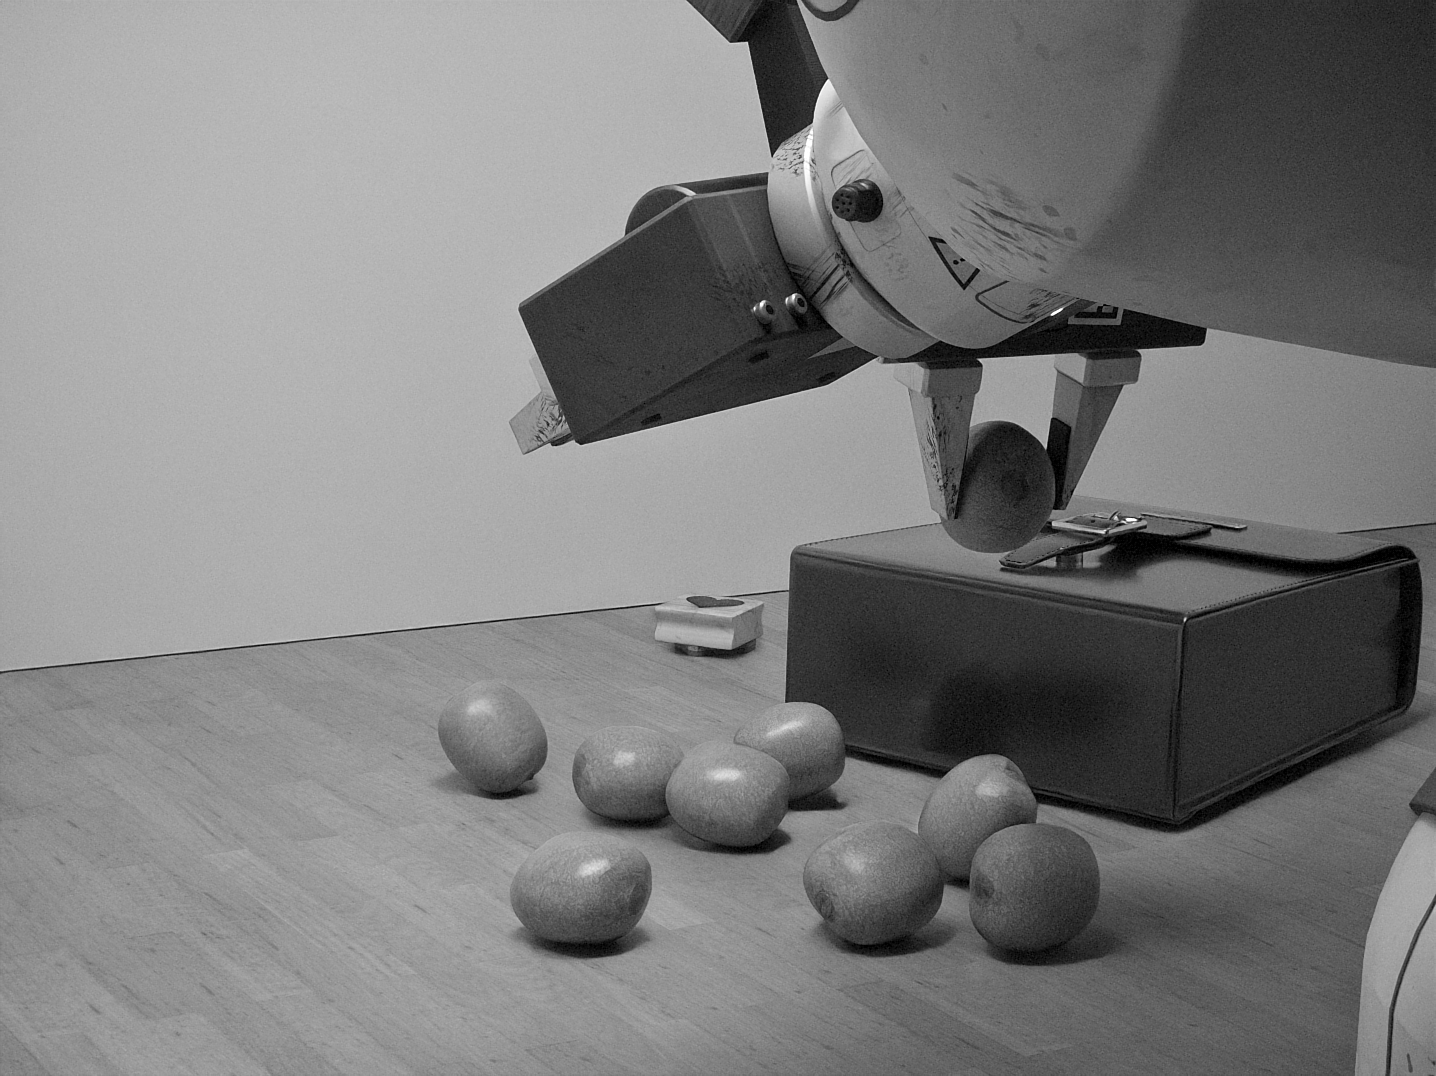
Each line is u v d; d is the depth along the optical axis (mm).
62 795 1182
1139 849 1141
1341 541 1306
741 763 1122
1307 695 1262
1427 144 226
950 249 714
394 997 951
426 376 1488
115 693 1358
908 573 1231
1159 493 1773
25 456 1381
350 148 1442
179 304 1408
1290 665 1243
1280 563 1280
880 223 720
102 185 1376
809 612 1269
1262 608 1210
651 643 1493
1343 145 227
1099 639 1169
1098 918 1052
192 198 1402
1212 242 238
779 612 1577
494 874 1088
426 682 1395
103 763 1233
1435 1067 289
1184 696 1149
